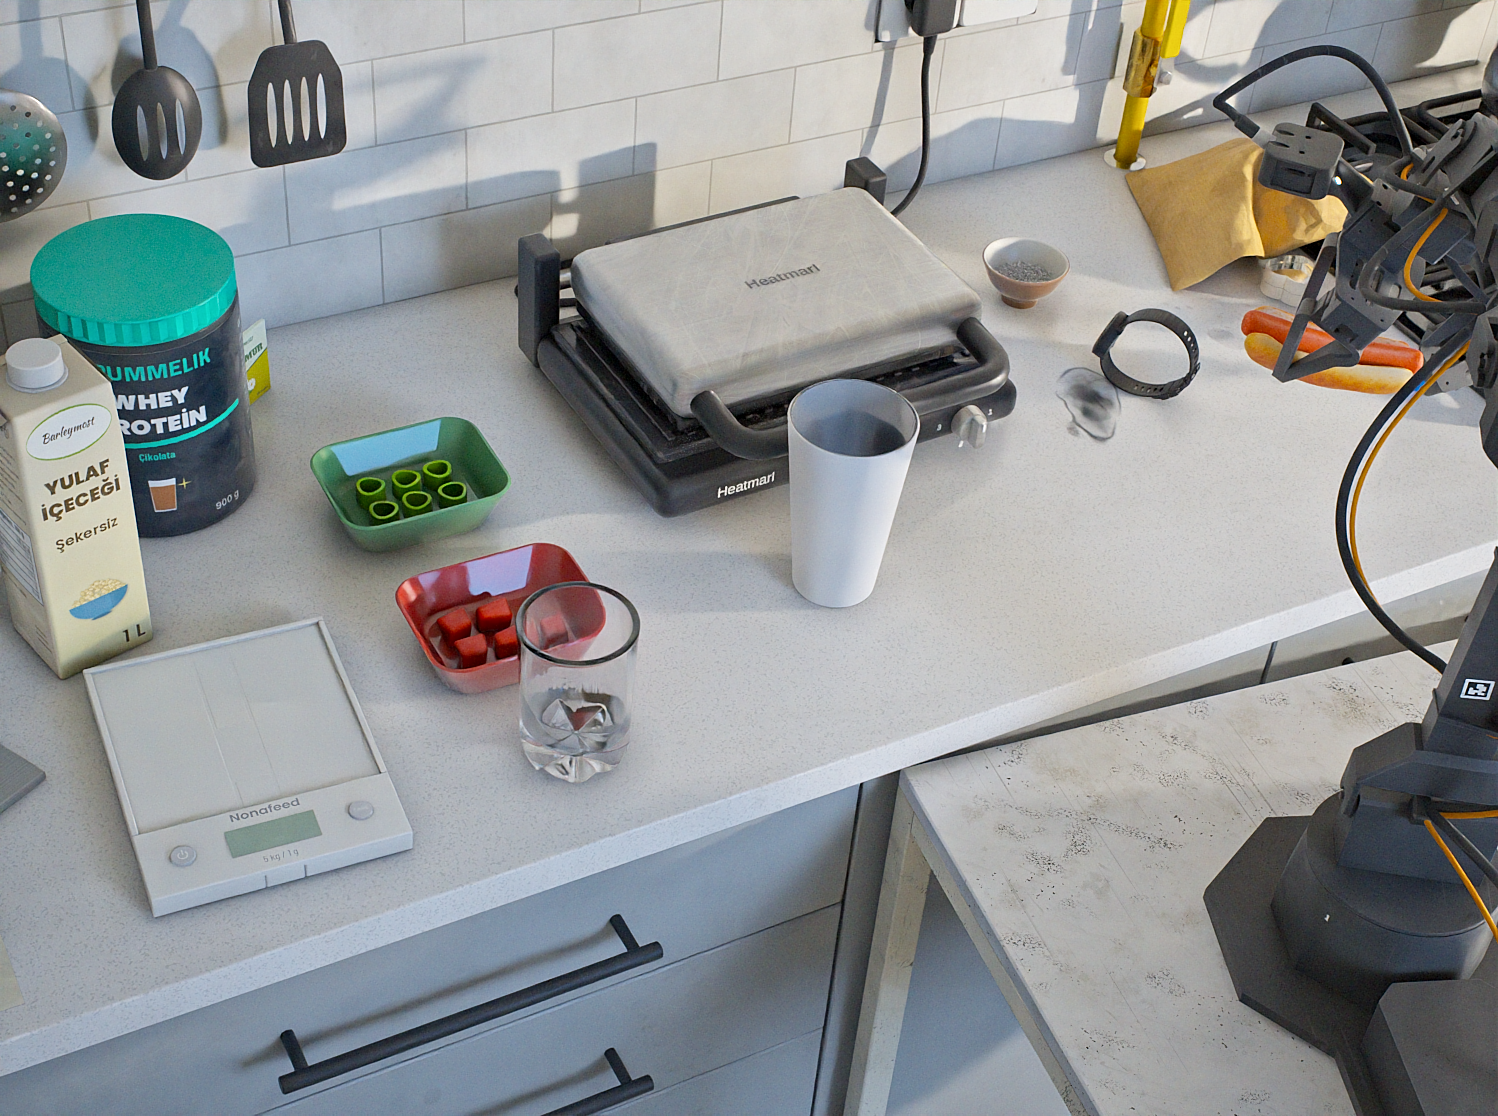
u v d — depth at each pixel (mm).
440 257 1796
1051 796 1482
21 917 1291
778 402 1622
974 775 1491
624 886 1442
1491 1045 1280
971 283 1886
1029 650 1534
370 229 1746
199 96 1602
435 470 1614
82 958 1272
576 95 1760
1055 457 1706
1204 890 1427
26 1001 1246
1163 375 1802
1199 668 1612
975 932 1422
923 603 1564
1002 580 1589
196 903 1302
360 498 1580
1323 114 2070
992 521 1640
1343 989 1353
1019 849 1443
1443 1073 1262
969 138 1995
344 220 1729
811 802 1483
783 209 1729
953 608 1562
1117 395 1774
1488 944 1374
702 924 1512
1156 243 1958
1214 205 1911
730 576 1571
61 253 1487
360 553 1561
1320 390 1802
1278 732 1545
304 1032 1377
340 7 1612
